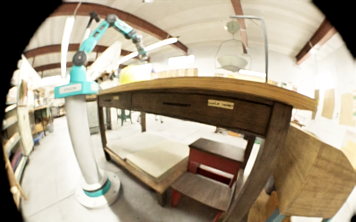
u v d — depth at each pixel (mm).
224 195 603
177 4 1133
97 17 303
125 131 2272
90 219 436
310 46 774
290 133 346
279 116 246
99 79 2290
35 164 483
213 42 2831
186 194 604
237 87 250
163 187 699
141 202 737
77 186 611
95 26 1177
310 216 145
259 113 287
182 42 3076
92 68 2632
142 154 959
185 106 376
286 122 237
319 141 143
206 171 940
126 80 616
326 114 1186
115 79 1962
